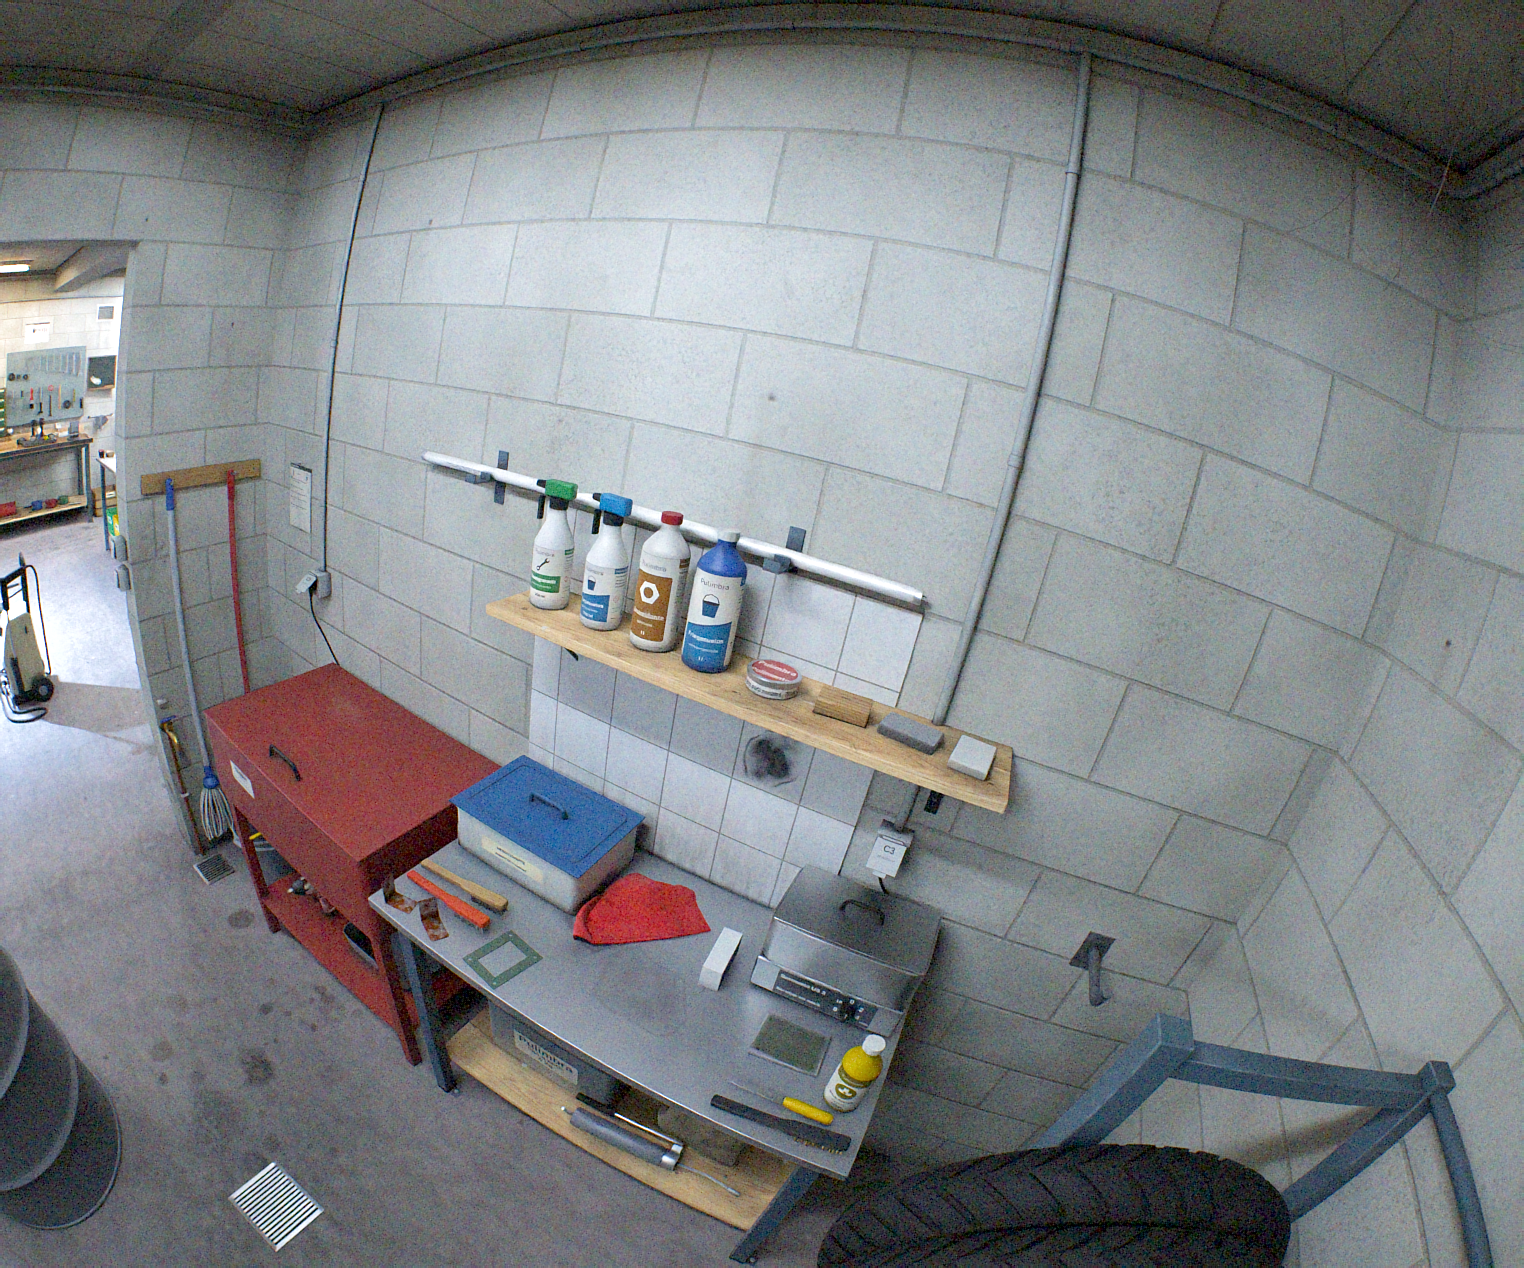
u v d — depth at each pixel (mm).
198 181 1184
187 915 1582
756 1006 1106
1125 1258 293
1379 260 609
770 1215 966
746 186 1021
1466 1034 290
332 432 1632
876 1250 453
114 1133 754
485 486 1418
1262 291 728
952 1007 1257
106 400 4539
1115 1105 433
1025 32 747
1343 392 707
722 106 991
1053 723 1041
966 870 1169
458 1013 1687
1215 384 805
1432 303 578
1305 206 647
